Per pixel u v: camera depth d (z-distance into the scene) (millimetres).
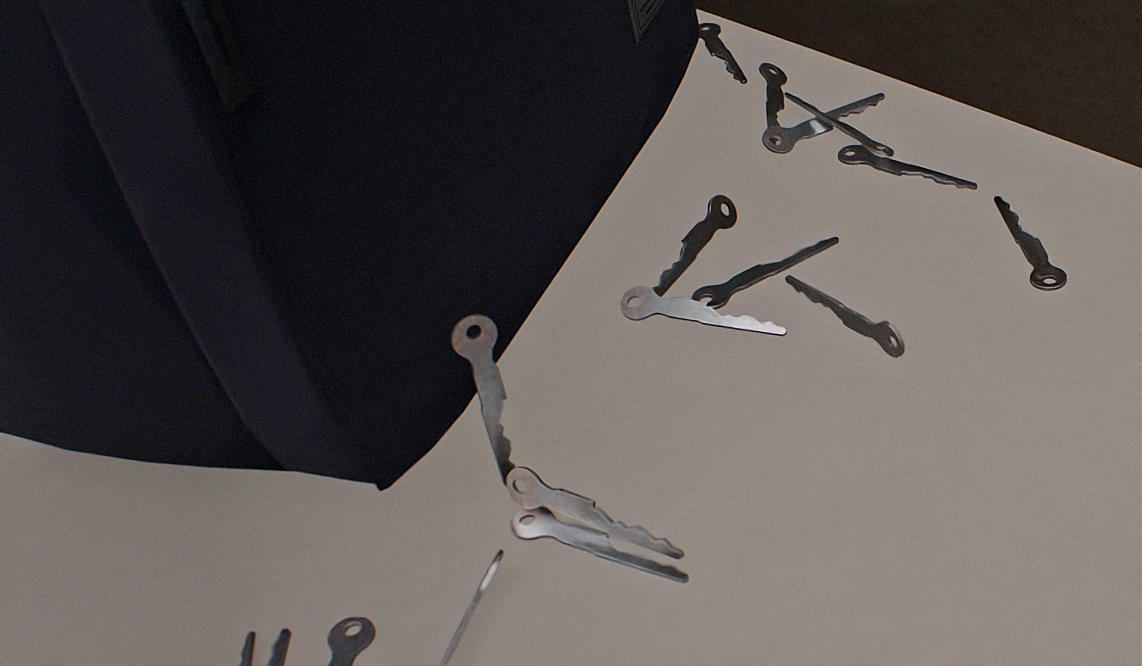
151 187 339
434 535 423
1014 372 475
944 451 447
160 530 425
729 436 453
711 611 400
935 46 595
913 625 396
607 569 412
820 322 495
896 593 405
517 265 480
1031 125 587
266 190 348
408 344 420
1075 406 462
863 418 459
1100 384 470
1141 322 493
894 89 613
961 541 419
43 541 421
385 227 400
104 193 342
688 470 442
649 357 483
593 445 451
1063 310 499
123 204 345
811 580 409
